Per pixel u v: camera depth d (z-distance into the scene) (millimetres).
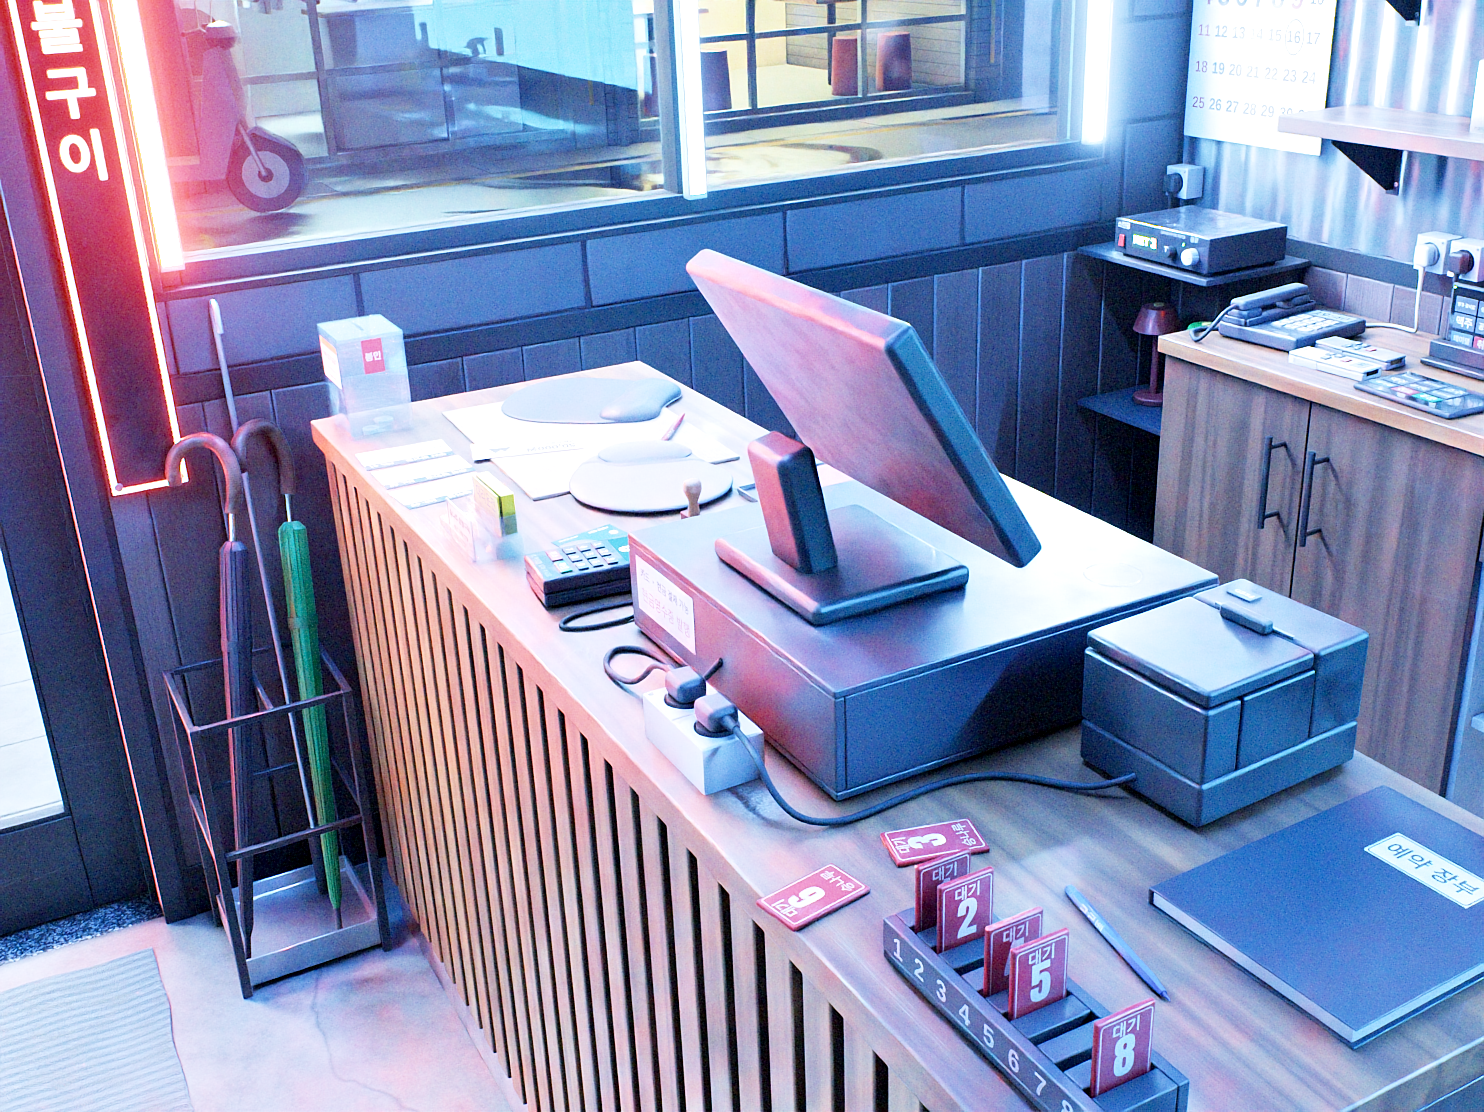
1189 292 3321
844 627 1379
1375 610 2570
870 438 1427
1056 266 3202
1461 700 2480
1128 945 1129
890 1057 1064
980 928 1090
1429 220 2776
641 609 1617
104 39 2214
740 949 1299
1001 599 1420
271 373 2504
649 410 2280
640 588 1605
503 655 1761
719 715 1333
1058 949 1012
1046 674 1382
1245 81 3047
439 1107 2294
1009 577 1464
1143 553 1503
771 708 1386
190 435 2430
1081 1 3078
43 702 2617
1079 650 1392
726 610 1426
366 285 2532
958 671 1330
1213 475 2837
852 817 1287
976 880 1072
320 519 2624
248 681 2475
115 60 2247
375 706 2454
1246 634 1296
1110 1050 939
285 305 2480
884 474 1478
